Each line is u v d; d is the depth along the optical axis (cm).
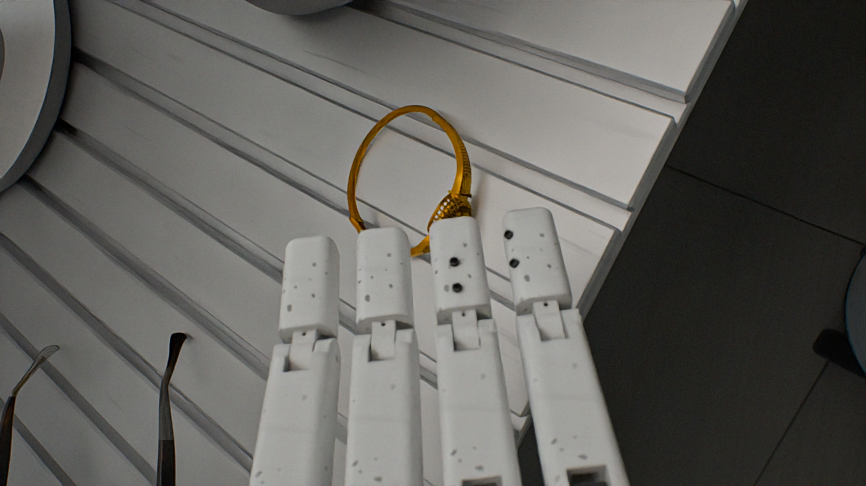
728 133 95.8
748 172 94.0
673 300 97.1
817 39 91.4
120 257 36.9
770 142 93.0
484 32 26.8
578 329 13.7
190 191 33.9
